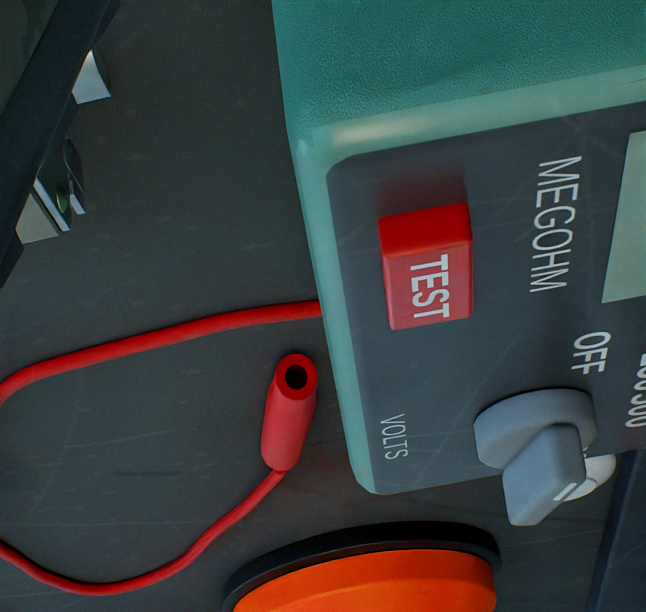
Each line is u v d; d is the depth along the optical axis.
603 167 0.275
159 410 0.492
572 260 0.304
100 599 0.649
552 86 0.257
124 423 0.497
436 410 0.360
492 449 0.364
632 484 0.583
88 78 0.303
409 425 0.365
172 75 0.339
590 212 0.288
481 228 0.287
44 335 0.436
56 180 0.319
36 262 0.400
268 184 0.384
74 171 0.334
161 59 0.333
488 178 0.272
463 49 0.259
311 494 0.579
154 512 0.570
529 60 0.258
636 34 0.257
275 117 0.359
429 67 0.258
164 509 0.569
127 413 0.490
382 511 0.608
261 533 0.608
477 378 0.347
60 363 0.446
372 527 0.618
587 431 0.364
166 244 0.402
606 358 0.349
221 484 0.556
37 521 0.560
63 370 0.446
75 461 0.517
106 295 0.421
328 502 0.589
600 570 0.700
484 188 0.275
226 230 0.401
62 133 0.051
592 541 0.685
